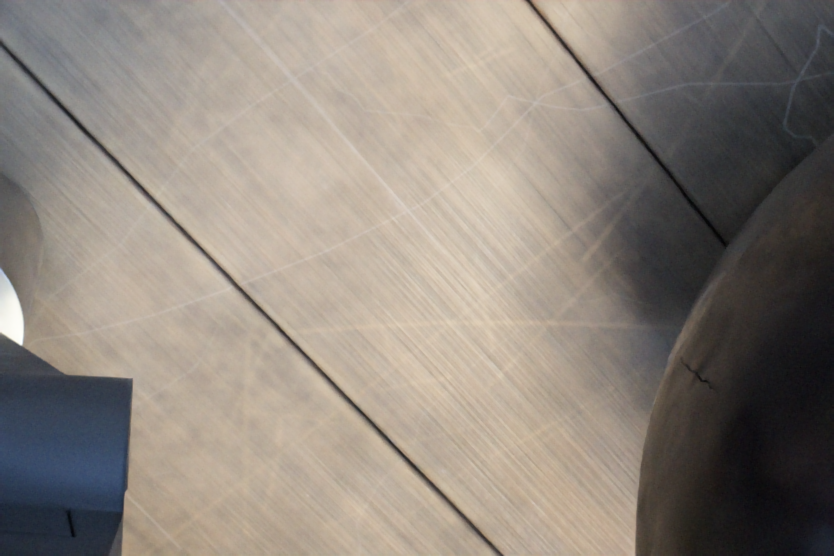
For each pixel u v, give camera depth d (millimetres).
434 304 292
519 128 276
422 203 282
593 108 275
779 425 209
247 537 314
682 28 268
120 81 271
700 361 227
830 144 236
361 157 278
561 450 306
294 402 301
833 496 201
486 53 270
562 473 309
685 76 272
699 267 289
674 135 277
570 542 316
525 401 301
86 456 179
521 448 306
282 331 295
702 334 230
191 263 287
